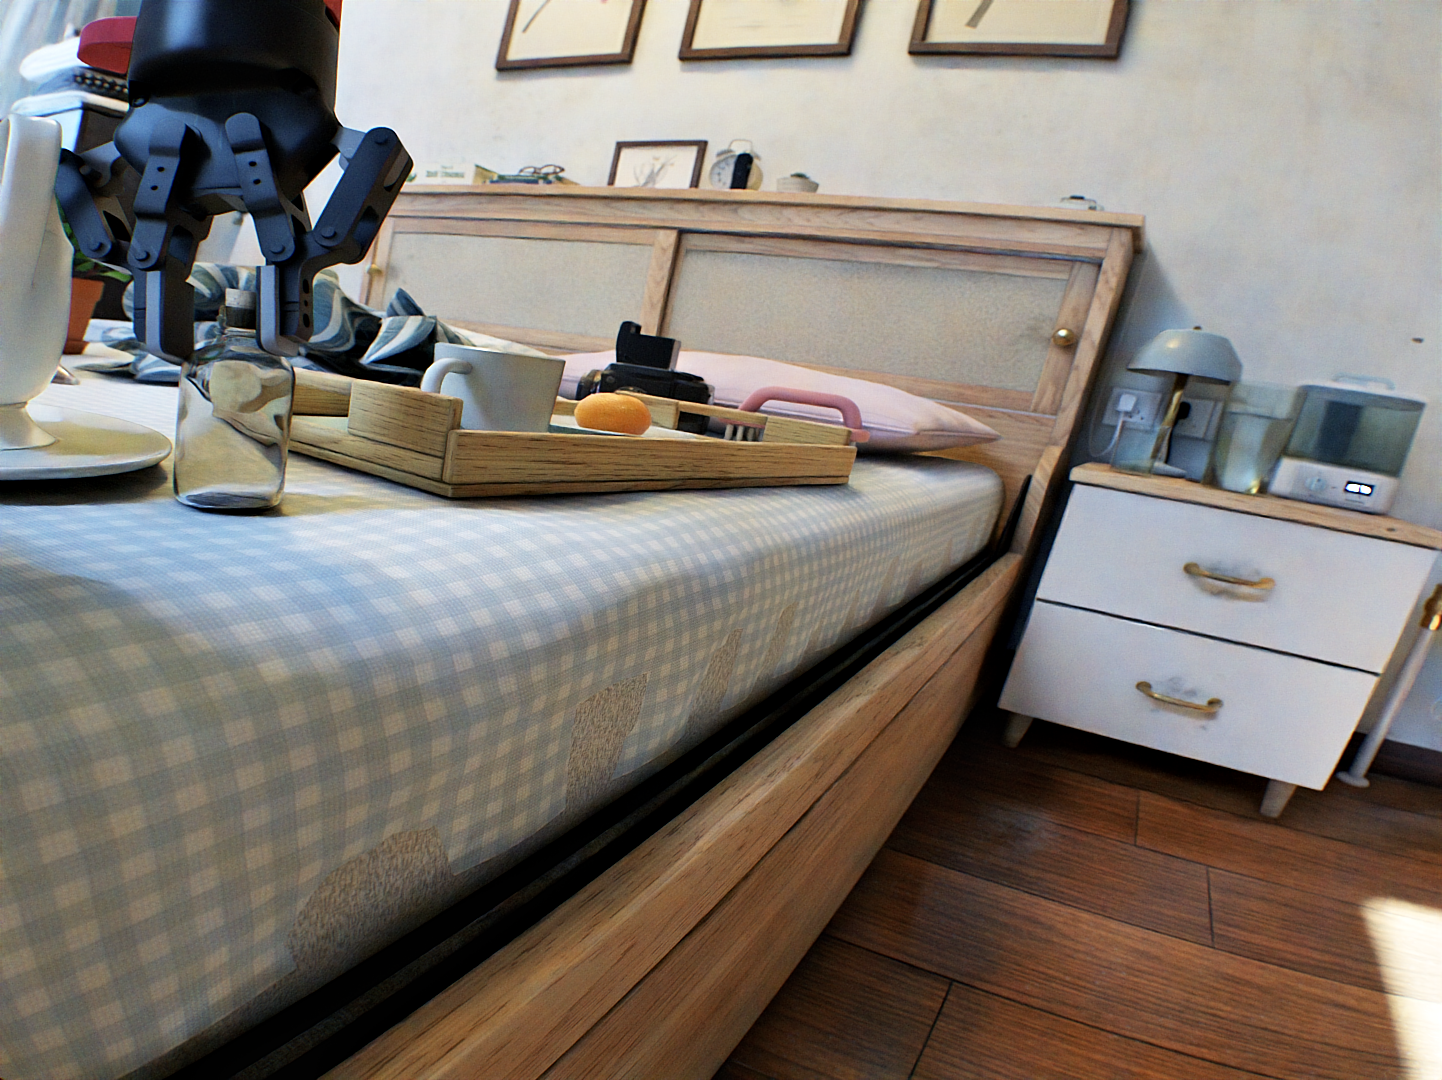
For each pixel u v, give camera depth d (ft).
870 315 4.823
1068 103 4.678
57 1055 0.523
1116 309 4.666
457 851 0.958
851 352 4.905
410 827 0.867
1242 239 4.428
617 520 1.375
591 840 1.400
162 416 1.807
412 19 6.606
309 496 1.154
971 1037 2.140
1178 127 4.454
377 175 0.939
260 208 0.918
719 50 5.454
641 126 5.871
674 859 1.138
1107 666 3.873
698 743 1.613
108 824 0.561
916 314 4.711
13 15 7.255
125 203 7.382
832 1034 2.102
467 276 5.940
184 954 0.627
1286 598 3.503
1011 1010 2.270
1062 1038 2.162
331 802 0.748
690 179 5.451
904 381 4.791
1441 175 3.926
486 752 0.936
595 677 1.120
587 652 1.080
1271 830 3.638
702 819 1.256
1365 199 4.120
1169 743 3.801
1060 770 4.074
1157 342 4.174
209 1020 0.666
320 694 0.741
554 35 6.011
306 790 0.721
